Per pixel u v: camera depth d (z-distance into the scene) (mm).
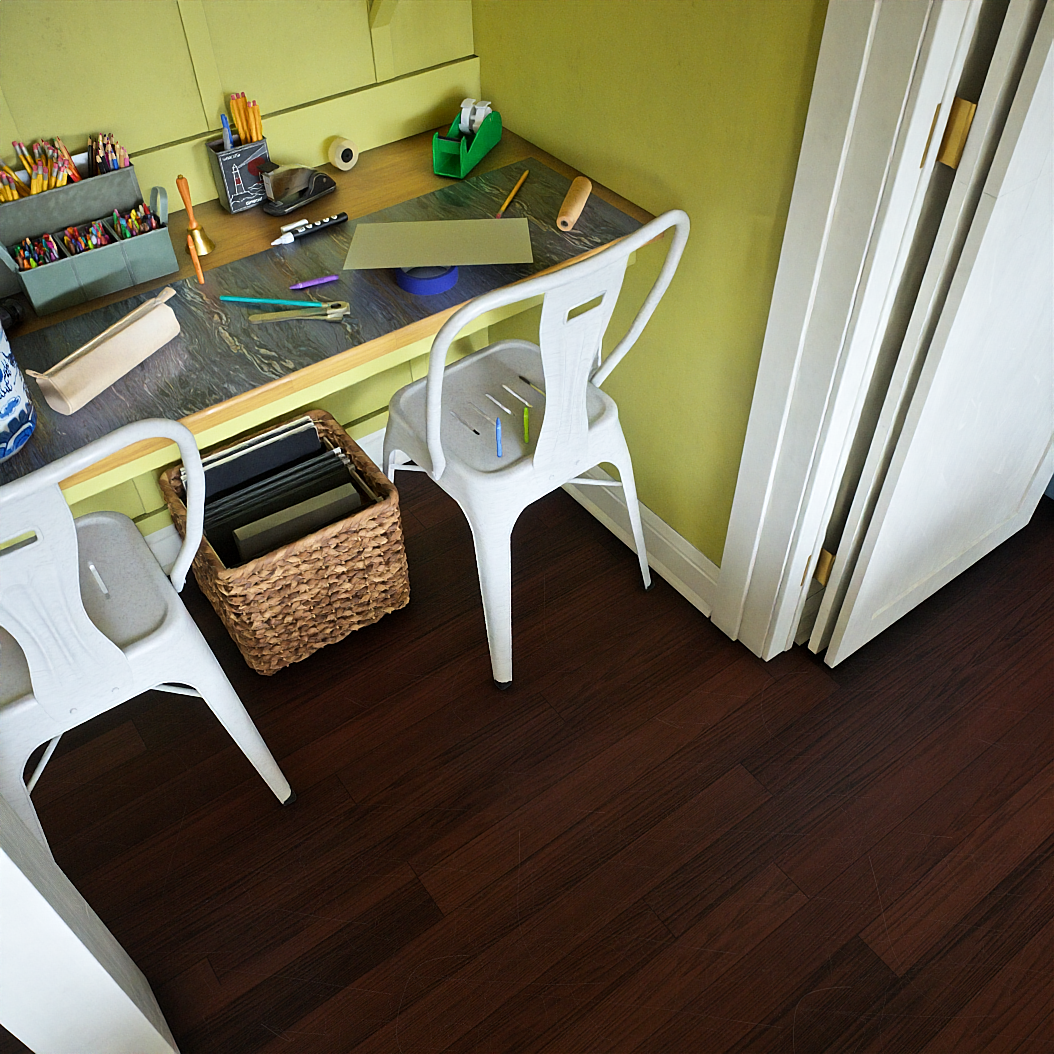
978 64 1203
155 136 1591
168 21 1504
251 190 1651
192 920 1590
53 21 1413
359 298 1471
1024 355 1585
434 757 1792
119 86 1515
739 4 1308
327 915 1592
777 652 1933
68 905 1166
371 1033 1468
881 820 1694
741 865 1641
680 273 1646
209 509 1873
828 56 1198
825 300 1389
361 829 1696
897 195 1236
